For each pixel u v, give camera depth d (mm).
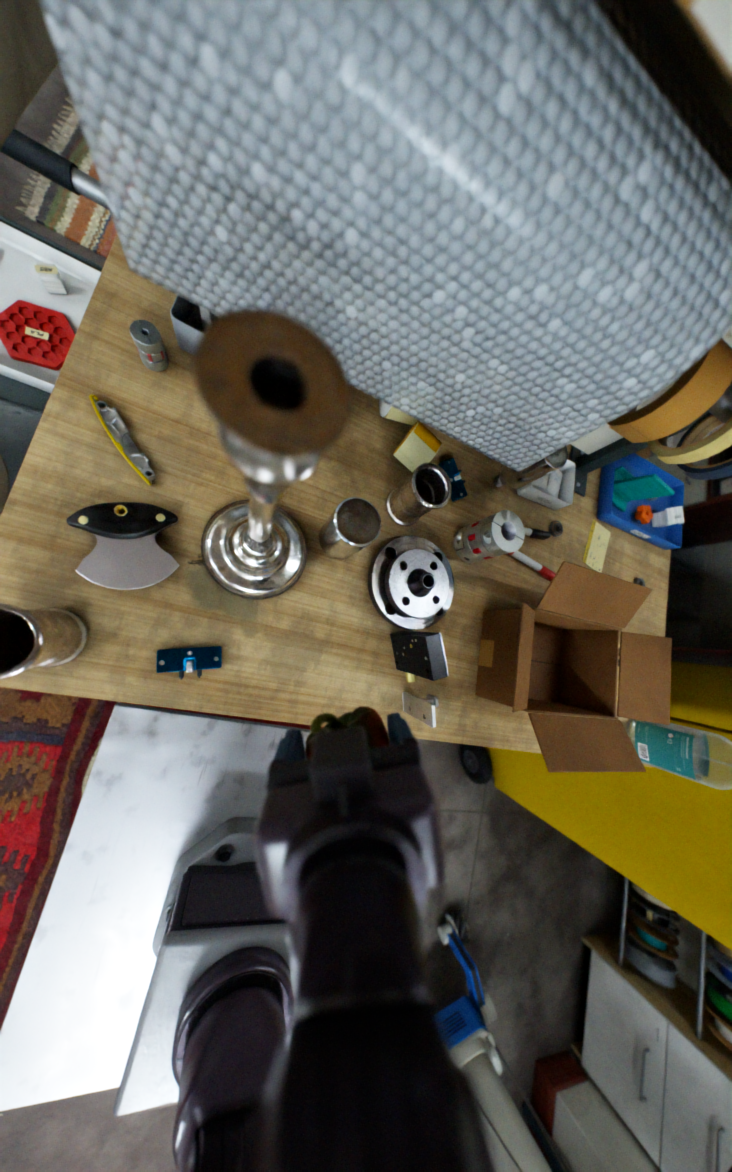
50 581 337
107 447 363
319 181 190
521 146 173
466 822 1552
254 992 340
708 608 1898
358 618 460
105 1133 999
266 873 149
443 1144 67
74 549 346
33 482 337
